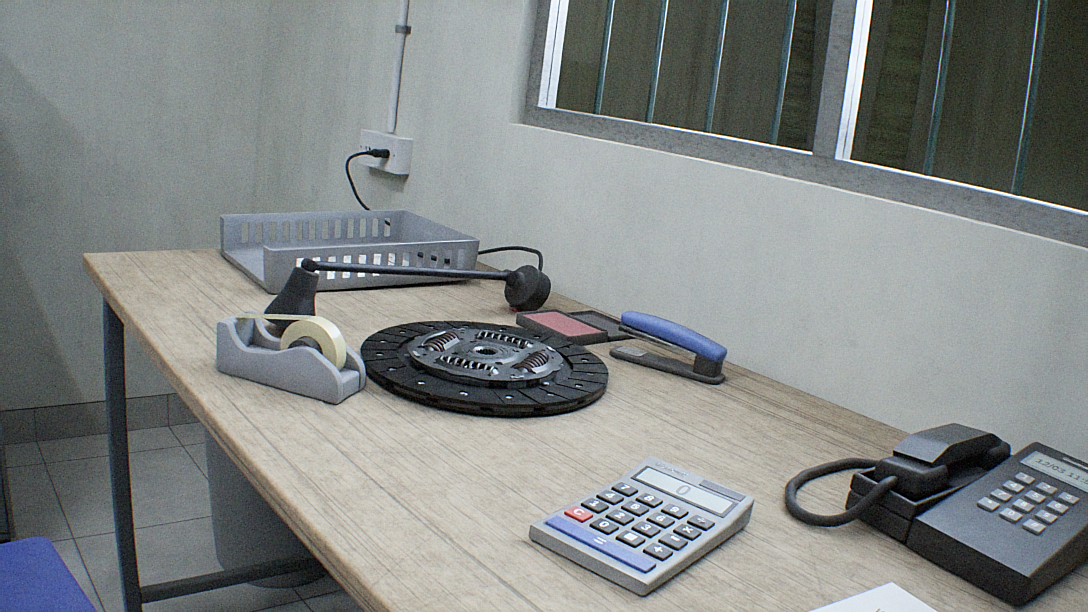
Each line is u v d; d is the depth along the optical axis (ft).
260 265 4.212
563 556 1.966
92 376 7.104
